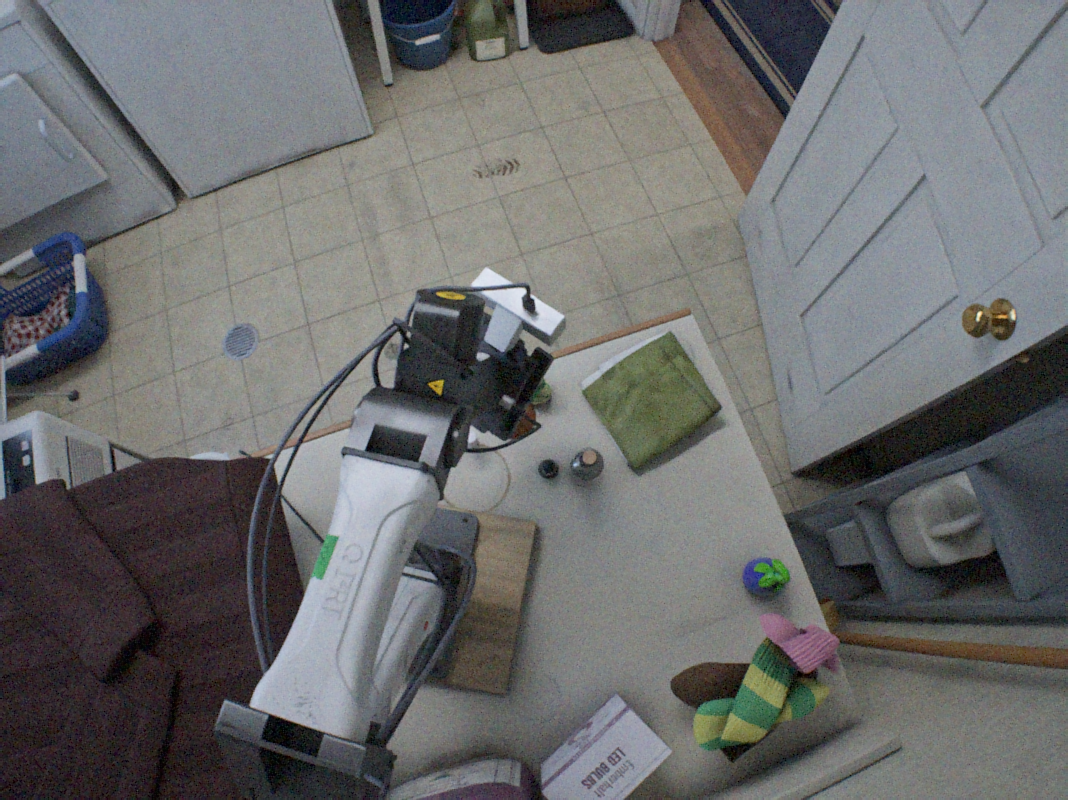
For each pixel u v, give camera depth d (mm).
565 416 815
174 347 1821
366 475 409
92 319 1796
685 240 1922
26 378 1789
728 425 810
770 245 1703
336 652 345
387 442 431
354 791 309
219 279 1892
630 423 791
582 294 1864
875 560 1126
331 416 1751
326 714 325
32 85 1296
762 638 726
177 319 1851
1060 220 693
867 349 1248
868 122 1133
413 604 537
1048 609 691
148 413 1755
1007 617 828
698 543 764
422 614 534
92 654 570
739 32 2213
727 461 795
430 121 2074
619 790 571
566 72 2143
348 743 314
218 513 650
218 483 660
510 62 2160
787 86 2125
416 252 1912
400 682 490
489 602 725
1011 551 750
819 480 1686
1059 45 631
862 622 1244
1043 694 545
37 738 568
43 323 1772
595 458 695
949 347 965
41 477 1133
